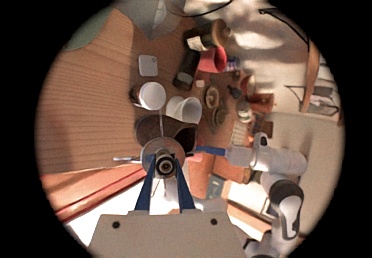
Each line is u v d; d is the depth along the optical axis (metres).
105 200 0.603
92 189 1.191
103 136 0.362
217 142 0.881
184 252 0.085
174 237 0.095
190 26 0.499
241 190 2.870
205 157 2.637
